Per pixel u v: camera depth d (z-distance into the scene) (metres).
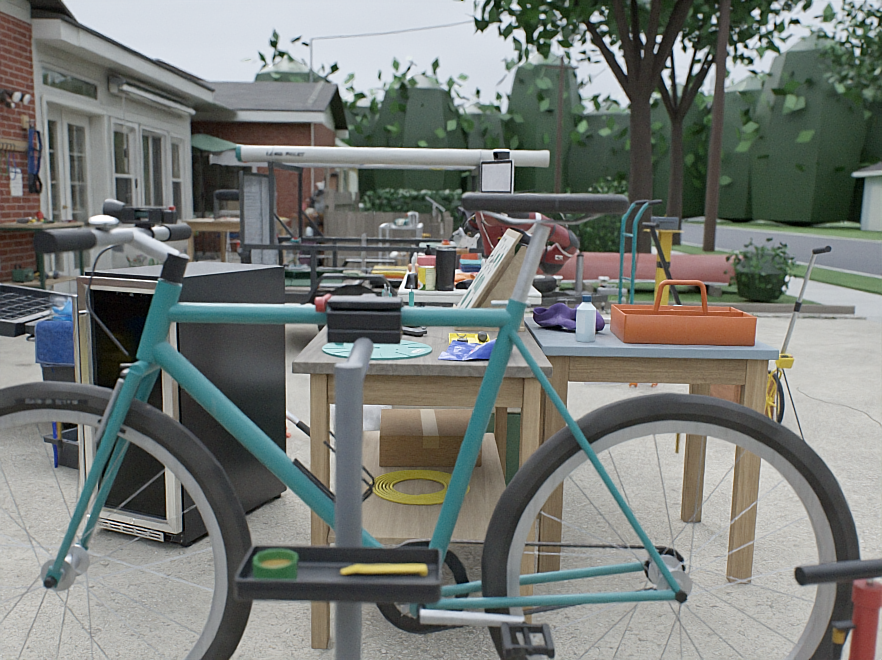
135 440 1.424
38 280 7.774
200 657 1.477
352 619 1.180
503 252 2.574
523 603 1.422
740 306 8.877
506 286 2.518
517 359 2.070
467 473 1.427
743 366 2.434
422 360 2.035
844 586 1.447
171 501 2.654
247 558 1.118
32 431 4.025
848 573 1.211
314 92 17.664
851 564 1.220
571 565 2.644
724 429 1.416
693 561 2.690
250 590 1.054
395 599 1.055
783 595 2.466
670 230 6.767
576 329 2.486
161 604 2.344
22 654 2.077
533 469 1.419
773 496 3.308
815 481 1.421
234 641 1.467
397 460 2.629
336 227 13.286
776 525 3.007
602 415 1.409
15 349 6.129
